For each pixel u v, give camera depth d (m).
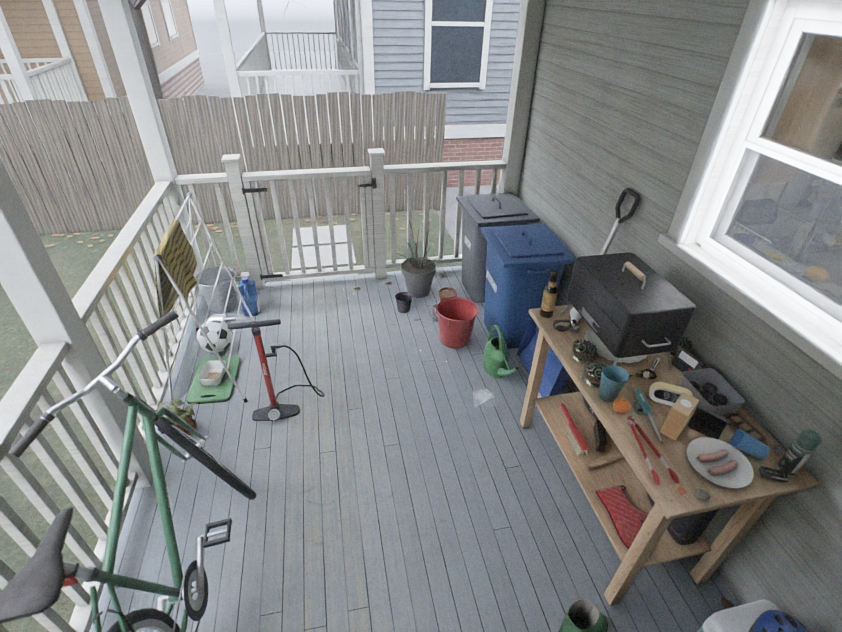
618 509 1.946
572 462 2.168
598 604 1.871
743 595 1.865
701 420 1.664
